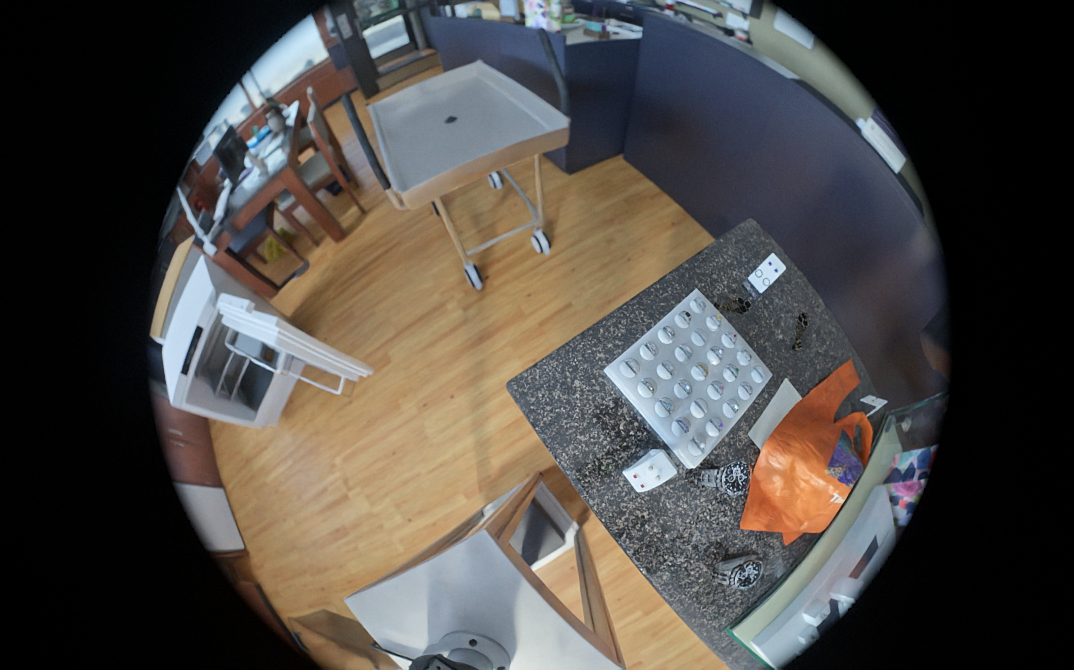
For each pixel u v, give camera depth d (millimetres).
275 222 1897
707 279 468
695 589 306
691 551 329
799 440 324
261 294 1627
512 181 1413
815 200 860
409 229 1692
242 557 933
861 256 769
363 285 1573
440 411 1321
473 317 1470
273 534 1055
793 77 611
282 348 712
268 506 1119
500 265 1565
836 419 371
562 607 317
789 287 460
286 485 1177
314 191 1381
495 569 311
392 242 1666
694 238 1593
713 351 400
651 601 981
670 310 451
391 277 1578
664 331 413
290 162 1085
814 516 286
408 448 1265
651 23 857
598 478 375
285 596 891
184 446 867
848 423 344
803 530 304
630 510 358
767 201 1104
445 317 1477
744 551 319
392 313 1500
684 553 329
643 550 337
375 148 2080
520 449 1256
